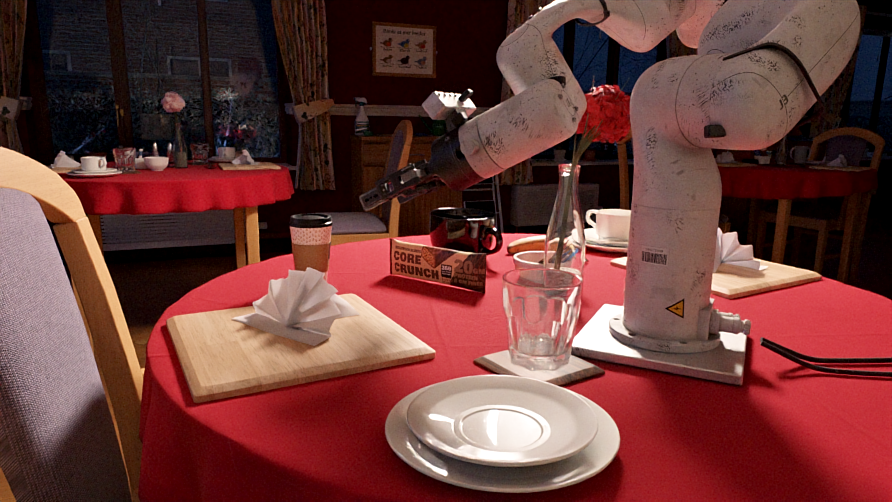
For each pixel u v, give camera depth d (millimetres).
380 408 578
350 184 4802
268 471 493
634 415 575
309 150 4495
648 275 700
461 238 1107
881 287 4002
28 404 652
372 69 4679
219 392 589
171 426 591
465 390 573
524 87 788
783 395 622
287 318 757
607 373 667
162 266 4175
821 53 602
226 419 551
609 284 1020
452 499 444
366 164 4490
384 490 453
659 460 500
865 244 5389
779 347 701
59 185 851
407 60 4769
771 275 1050
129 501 843
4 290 649
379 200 831
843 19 608
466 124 786
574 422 519
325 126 4553
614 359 688
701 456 507
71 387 731
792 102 597
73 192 886
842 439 539
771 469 490
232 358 656
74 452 711
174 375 640
